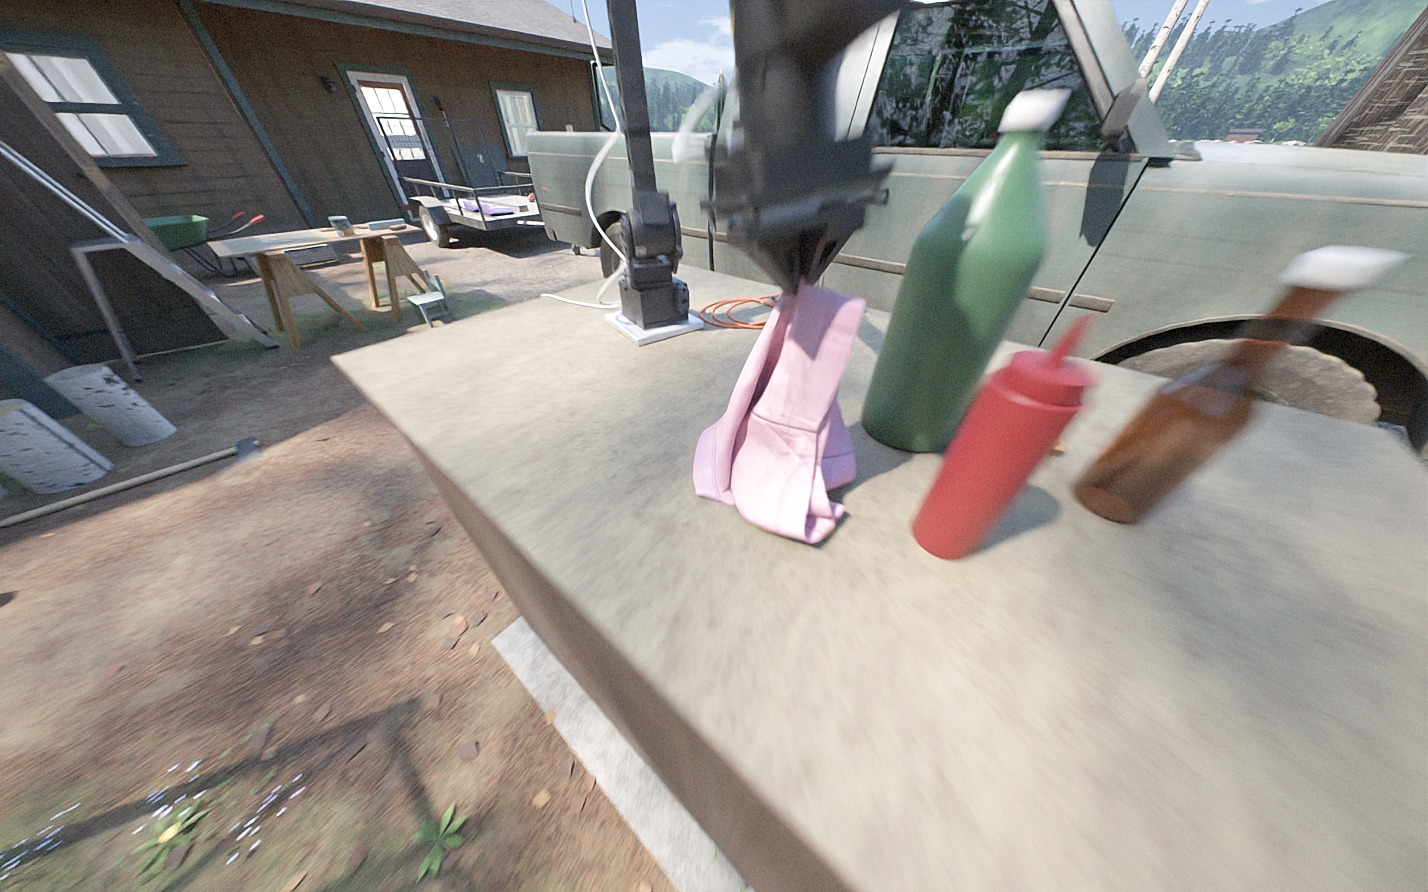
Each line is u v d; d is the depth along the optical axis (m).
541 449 0.437
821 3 0.150
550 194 3.327
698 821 0.804
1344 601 0.300
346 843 0.897
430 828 0.912
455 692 1.140
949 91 2.732
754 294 0.867
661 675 0.256
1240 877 0.188
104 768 0.999
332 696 1.130
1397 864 0.191
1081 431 0.472
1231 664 0.264
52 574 1.432
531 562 0.331
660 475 0.405
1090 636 0.278
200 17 4.727
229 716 1.089
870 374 0.581
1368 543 0.344
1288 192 1.165
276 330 3.152
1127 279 1.448
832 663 0.262
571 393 0.532
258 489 1.778
